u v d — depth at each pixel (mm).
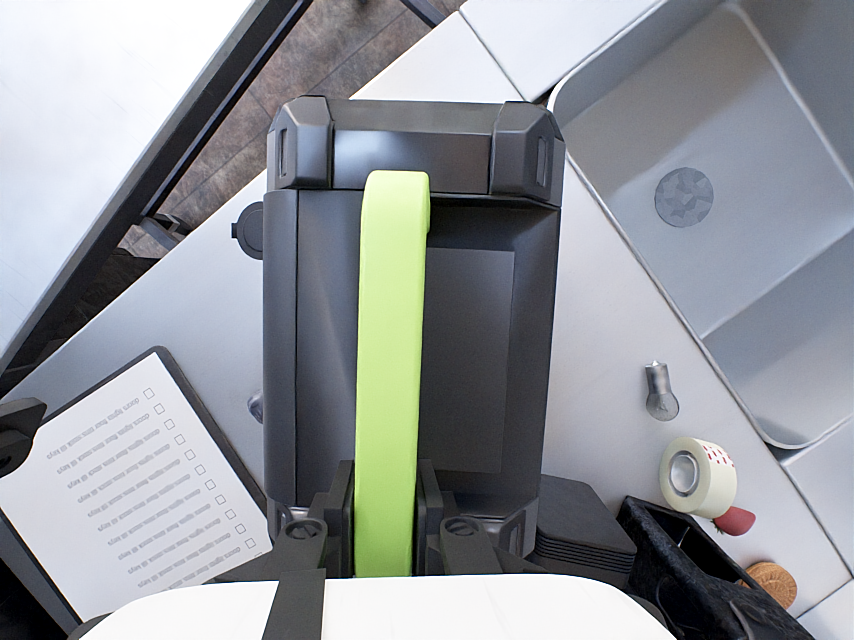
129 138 354
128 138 354
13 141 358
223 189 1196
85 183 360
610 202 523
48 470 332
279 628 56
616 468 319
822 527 320
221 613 61
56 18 345
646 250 528
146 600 65
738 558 323
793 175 511
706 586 222
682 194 518
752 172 513
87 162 358
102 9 343
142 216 1000
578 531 246
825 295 443
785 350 413
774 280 526
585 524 256
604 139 515
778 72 498
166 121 353
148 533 335
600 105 511
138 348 322
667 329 305
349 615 61
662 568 249
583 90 374
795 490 316
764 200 516
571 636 58
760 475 315
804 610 326
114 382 321
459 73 291
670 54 501
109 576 341
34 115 355
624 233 299
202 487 328
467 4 286
